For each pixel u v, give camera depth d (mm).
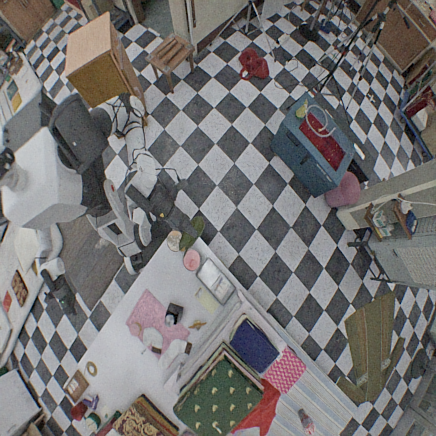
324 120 1314
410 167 1726
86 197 557
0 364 1411
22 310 1495
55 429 1425
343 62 1871
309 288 1605
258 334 636
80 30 948
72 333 1567
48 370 1512
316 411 1068
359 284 1598
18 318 1485
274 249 1645
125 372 868
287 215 1673
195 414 545
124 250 1003
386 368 1480
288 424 1059
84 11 1749
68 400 1480
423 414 1170
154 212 615
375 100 1817
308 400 1078
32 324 1566
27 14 1692
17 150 361
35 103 369
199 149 1739
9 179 309
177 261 929
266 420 1057
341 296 1591
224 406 549
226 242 1654
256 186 1701
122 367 871
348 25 1959
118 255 1642
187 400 554
